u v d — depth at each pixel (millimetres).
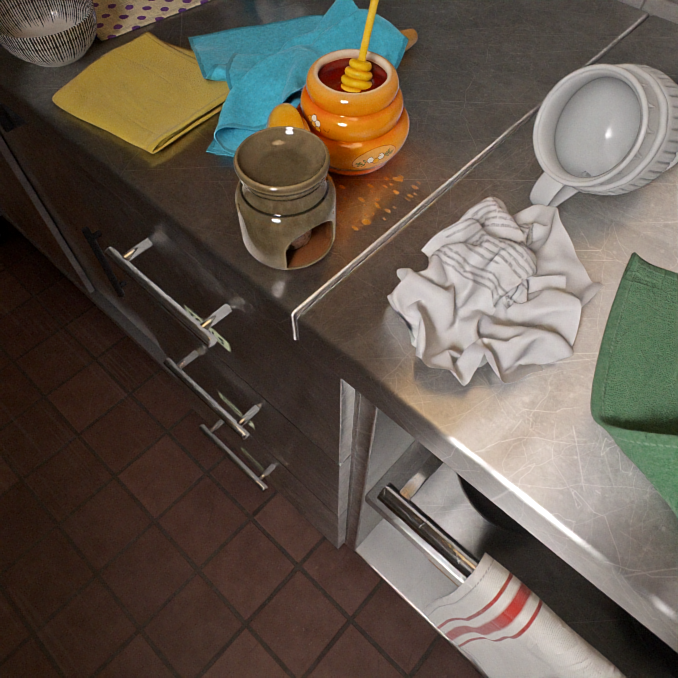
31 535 1206
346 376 414
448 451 371
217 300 554
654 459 331
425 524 391
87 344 1470
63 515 1229
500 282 391
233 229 458
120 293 924
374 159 464
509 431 363
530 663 394
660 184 490
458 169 499
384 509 725
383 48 549
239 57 560
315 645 1096
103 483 1268
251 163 390
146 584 1154
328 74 457
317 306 416
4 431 1336
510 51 602
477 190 485
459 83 570
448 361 362
